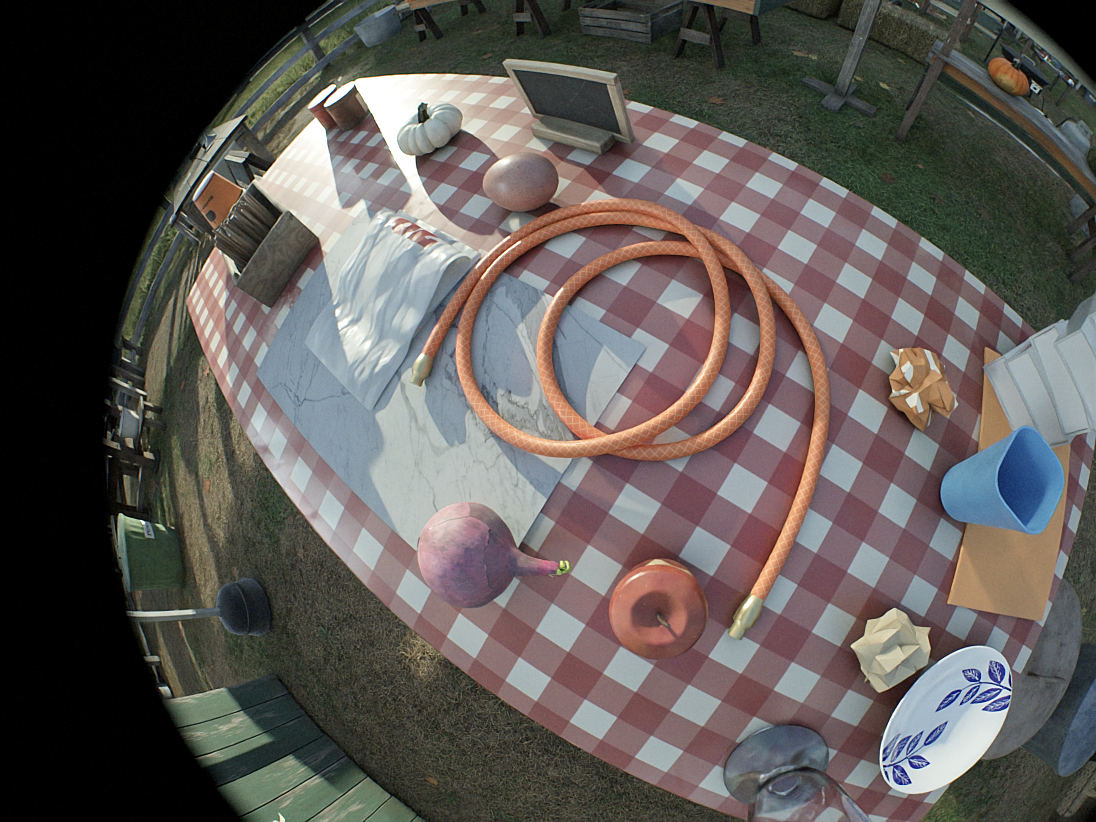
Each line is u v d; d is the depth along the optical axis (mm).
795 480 310
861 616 293
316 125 410
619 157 359
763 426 316
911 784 242
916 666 256
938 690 271
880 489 309
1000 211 1405
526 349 325
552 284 335
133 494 1162
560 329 327
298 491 307
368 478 308
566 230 337
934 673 260
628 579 236
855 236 345
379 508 304
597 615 295
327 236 354
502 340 326
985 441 312
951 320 333
